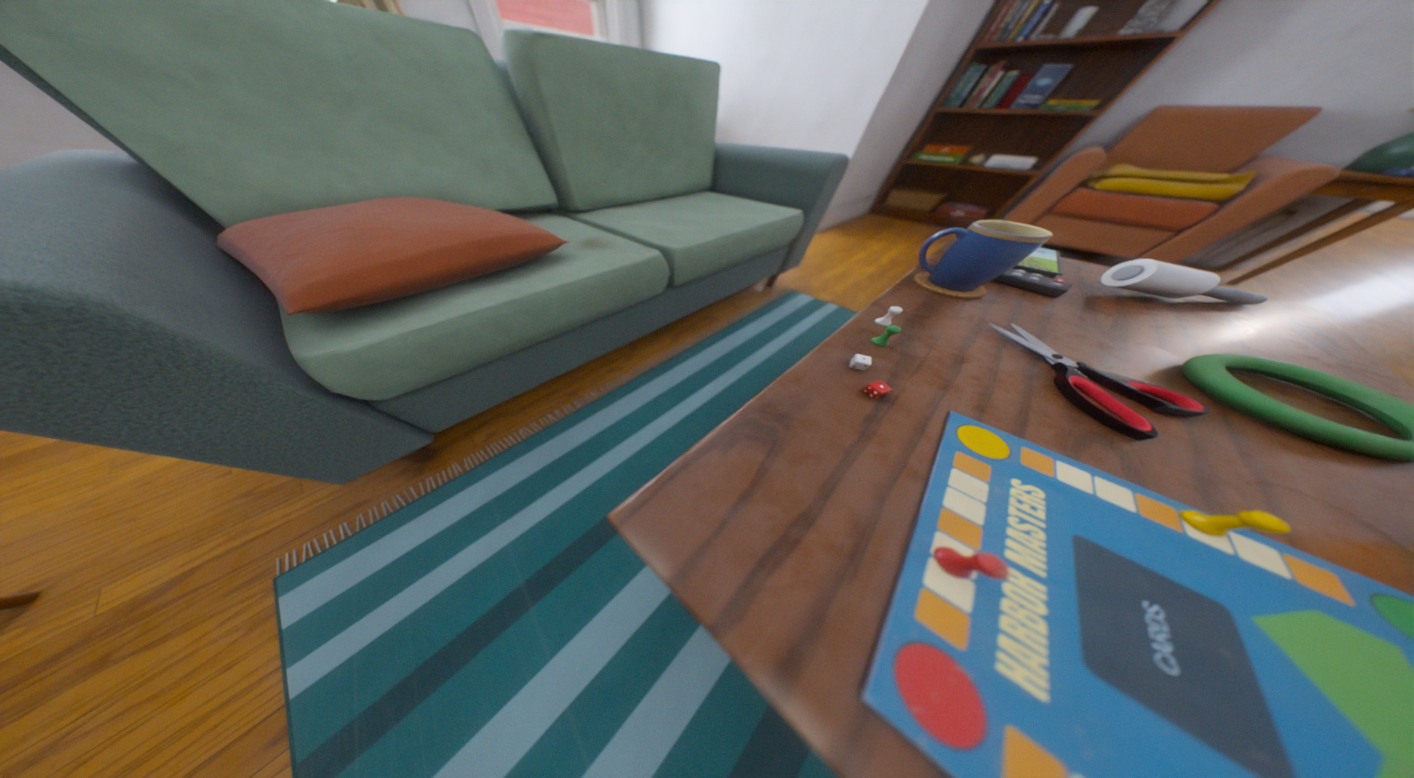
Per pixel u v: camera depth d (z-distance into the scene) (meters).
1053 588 0.161
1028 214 1.532
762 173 0.968
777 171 0.933
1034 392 0.282
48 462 0.610
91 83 0.372
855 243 1.802
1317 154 1.320
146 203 0.405
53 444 0.641
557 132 0.670
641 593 0.468
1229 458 0.232
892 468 0.217
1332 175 1.022
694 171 0.993
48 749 0.346
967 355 0.324
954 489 0.203
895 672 0.135
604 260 0.582
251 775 0.336
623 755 0.351
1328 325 0.397
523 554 0.504
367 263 0.372
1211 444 0.241
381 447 0.478
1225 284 1.482
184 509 0.548
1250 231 1.533
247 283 0.450
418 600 0.454
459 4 1.327
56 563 0.481
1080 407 0.266
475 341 0.466
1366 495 0.211
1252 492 0.210
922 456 0.225
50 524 0.523
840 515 0.190
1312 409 0.275
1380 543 0.186
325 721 0.364
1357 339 1.119
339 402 0.396
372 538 0.516
